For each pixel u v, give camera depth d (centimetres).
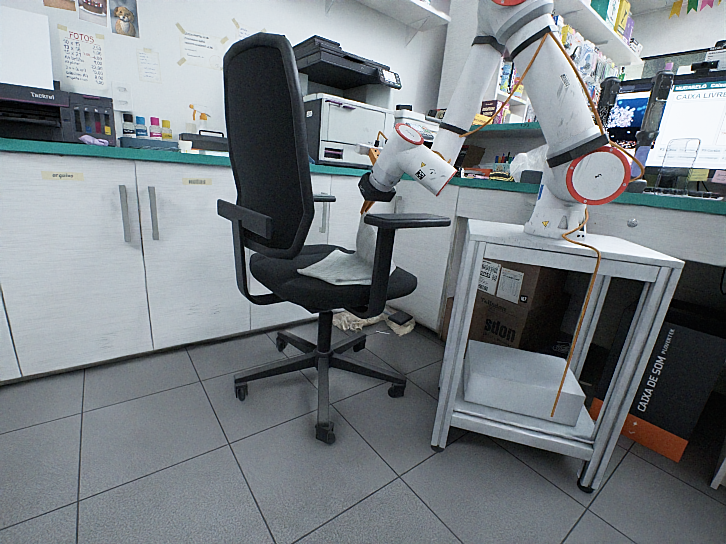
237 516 73.9
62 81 131.3
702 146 110.7
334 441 95.1
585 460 87.1
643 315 72.8
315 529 72.7
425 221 85.8
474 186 139.0
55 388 107.6
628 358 75.8
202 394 112.3
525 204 124.1
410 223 82.3
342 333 164.2
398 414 111.4
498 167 187.7
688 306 114.5
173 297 125.9
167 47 148.7
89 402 103.2
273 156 77.2
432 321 167.5
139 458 85.7
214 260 131.3
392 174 85.5
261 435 97.5
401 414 111.5
